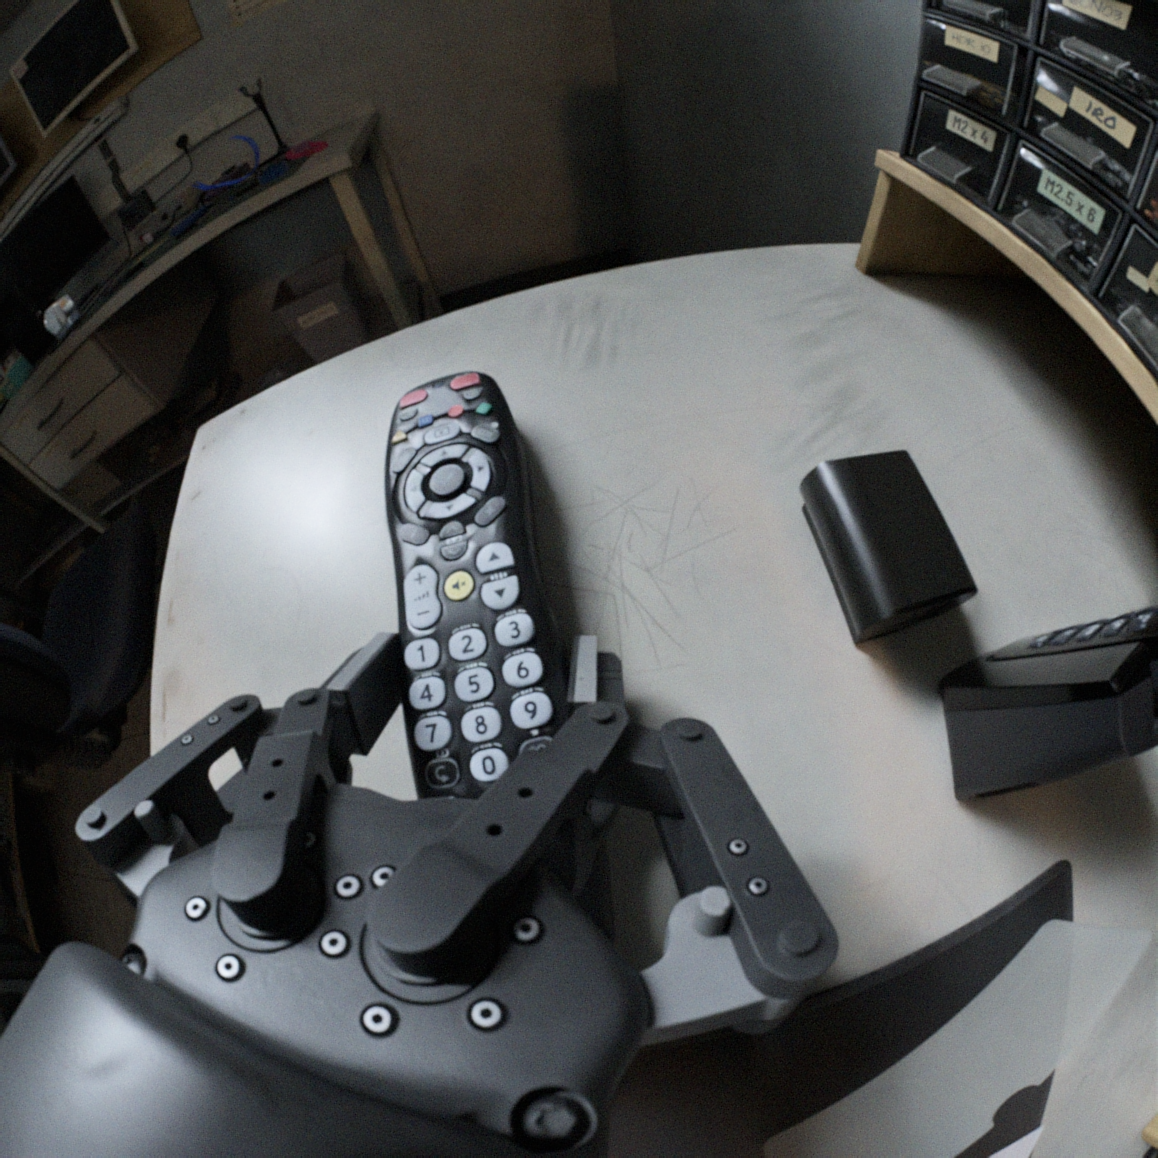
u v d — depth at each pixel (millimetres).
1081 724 64
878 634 139
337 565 183
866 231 216
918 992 89
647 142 951
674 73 655
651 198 1106
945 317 219
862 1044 84
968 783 107
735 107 572
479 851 58
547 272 1469
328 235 1096
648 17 571
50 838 770
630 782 92
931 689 136
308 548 188
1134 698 52
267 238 1011
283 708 95
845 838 121
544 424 202
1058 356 202
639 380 208
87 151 373
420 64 714
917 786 123
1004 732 92
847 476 136
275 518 199
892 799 123
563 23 688
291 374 1140
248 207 496
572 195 1232
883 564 123
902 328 214
